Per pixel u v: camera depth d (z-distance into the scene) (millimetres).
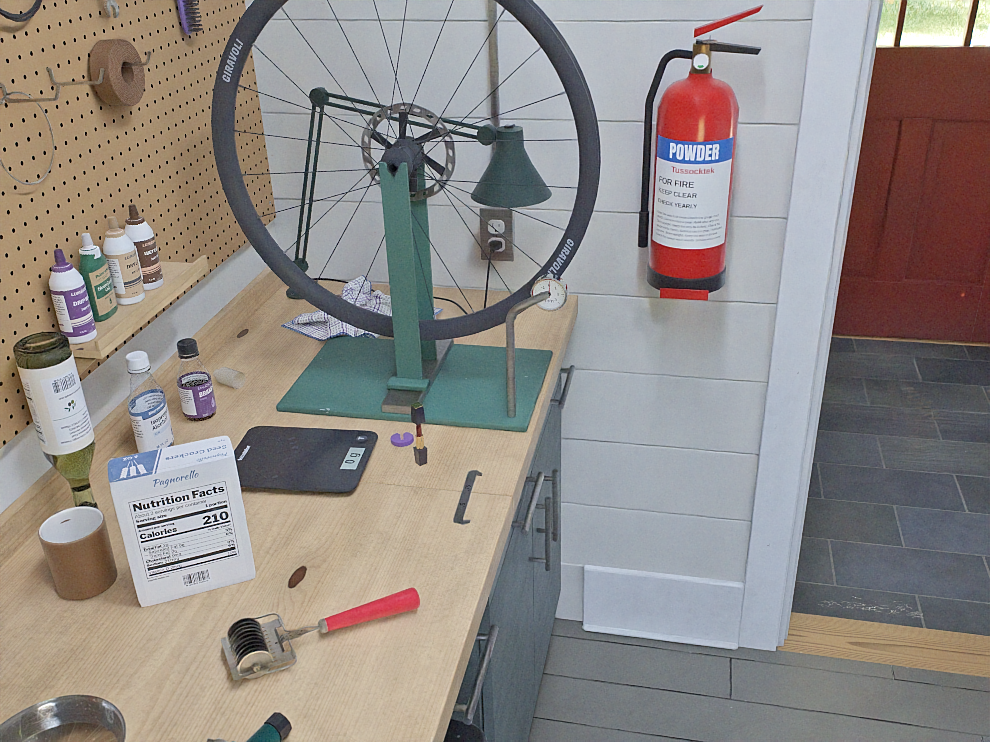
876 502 2961
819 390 2103
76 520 1317
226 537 1273
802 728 2229
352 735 1083
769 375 2090
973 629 2488
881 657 2408
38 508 1426
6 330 1327
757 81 1835
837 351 3822
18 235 1337
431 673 1159
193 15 1740
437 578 1307
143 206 1626
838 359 3763
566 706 2302
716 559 2365
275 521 1429
